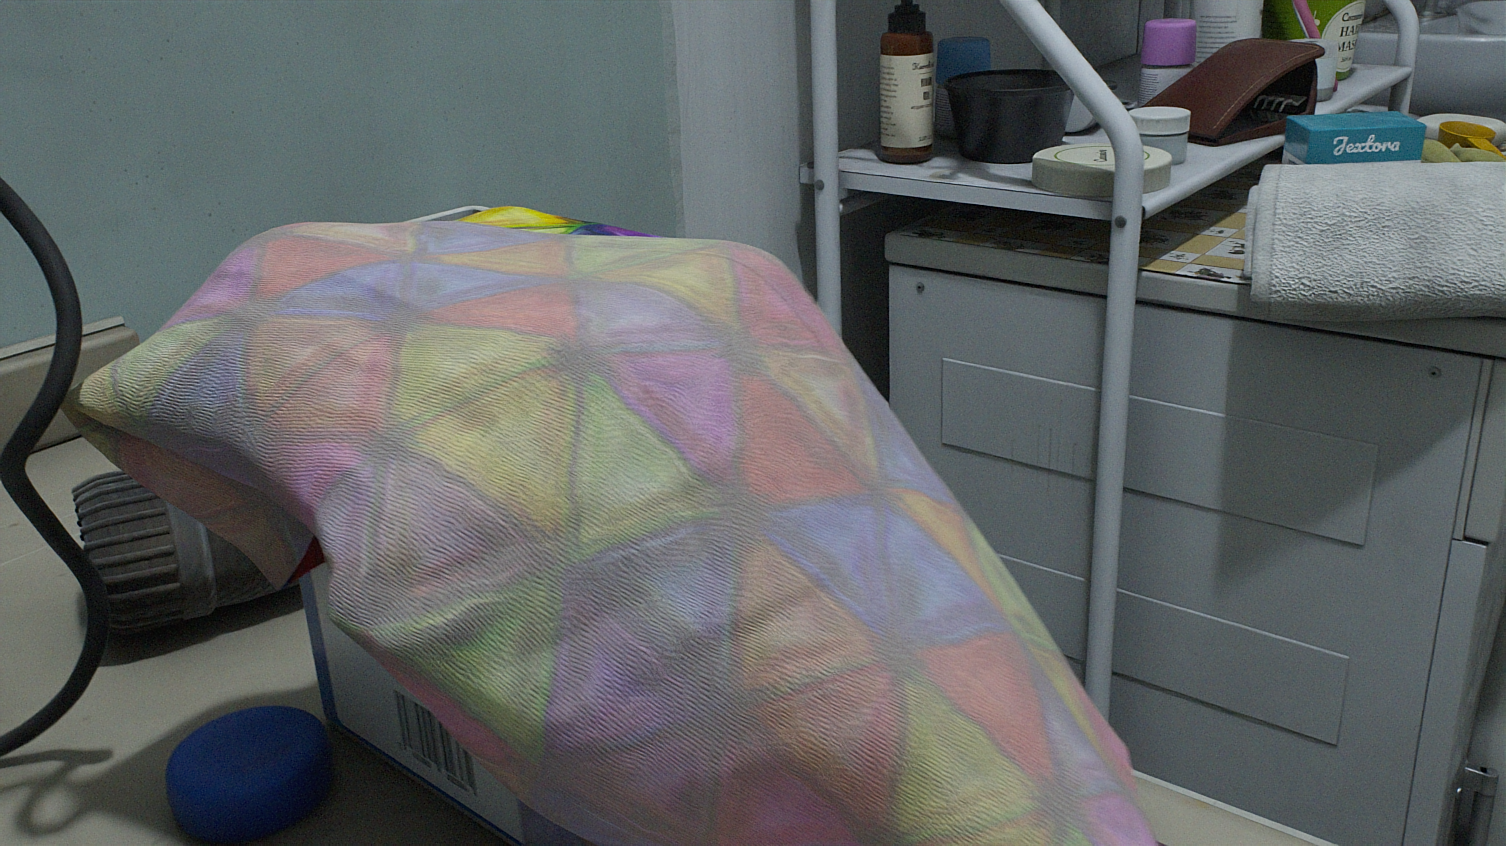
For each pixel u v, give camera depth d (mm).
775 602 295
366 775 405
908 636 307
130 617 465
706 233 1034
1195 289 929
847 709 292
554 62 877
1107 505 986
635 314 312
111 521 461
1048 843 297
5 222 632
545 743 283
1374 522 908
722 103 1018
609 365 299
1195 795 915
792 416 321
